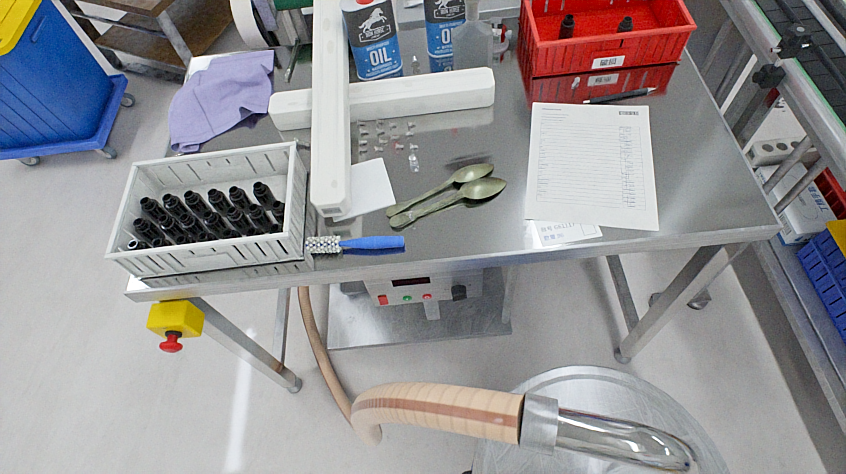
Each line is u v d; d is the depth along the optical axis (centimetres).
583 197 82.1
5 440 151.5
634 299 154.8
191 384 154.9
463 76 93.5
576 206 81.2
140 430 148.8
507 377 146.0
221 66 110.0
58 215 197.9
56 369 162.3
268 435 144.2
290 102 94.6
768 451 129.1
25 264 186.5
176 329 87.5
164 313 87.1
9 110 183.8
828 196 139.3
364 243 79.5
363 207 85.2
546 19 106.6
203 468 141.2
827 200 139.8
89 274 181.1
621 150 86.6
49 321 172.2
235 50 243.3
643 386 74.3
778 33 91.4
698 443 70.0
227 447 143.6
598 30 103.0
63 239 191.1
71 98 189.4
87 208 198.3
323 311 163.5
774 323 146.4
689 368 142.1
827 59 81.1
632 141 87.4
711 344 145.1
